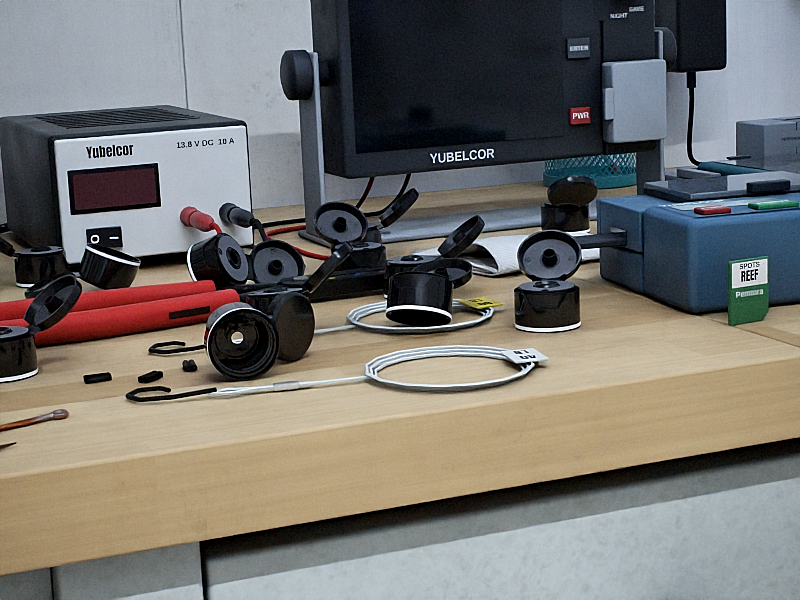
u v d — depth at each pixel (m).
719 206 0.861
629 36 1.176
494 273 0.981
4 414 0.718
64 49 1.255
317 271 0.829
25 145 1.110
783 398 0.760
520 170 1.418
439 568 0.732
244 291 0.931
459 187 1.398
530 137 1.158
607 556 0.764
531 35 1.146
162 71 1.286
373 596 0.721
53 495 0.637
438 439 0.696
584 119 1.170
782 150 1.394
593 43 1.166
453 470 0.701
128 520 0.650
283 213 1.294
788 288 0.864
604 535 0.762
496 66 1.140
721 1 1.361
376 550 0.718
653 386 0.733
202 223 1.028
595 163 1.444
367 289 0.942
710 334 0.809
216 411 0.707
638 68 1.163
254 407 0.710
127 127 1.066
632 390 0.729
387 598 0.724
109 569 0.671
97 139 1.039
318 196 1.124
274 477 0.671
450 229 1.143
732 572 0.793
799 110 1.516
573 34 1.159
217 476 0.661
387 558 0.721
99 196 1.044
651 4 1.179
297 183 1.343
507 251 0.987
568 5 1.154
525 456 0.714
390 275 0.926
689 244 0.846
